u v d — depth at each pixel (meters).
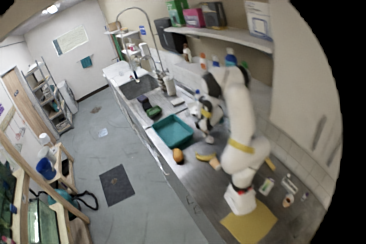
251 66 0.843
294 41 0.315
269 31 0.483
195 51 1.308
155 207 1.930
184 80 1.776
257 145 0.634
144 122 1.630
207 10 0.720
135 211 1.953
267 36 0.511
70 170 2.654
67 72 4.224
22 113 2.402
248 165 0.636
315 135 0.383
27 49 3.217
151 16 1.607
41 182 1.376
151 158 2.512
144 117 1.700
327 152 0.336
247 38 0.576
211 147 1.201
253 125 0.588
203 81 0.656
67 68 4.163
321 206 0.550
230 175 0.993
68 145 3.358
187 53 1.180
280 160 0.918
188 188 1.023
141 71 2.780
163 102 1.805
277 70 0.453
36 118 2.960
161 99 1.860
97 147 3.035
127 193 2.172
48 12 2.518
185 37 1.295
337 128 0.270
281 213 0.683
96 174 2.563
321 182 0.562
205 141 1.258
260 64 0.766
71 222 1.895
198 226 1.477
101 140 3.151
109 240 1.724
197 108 1.086
